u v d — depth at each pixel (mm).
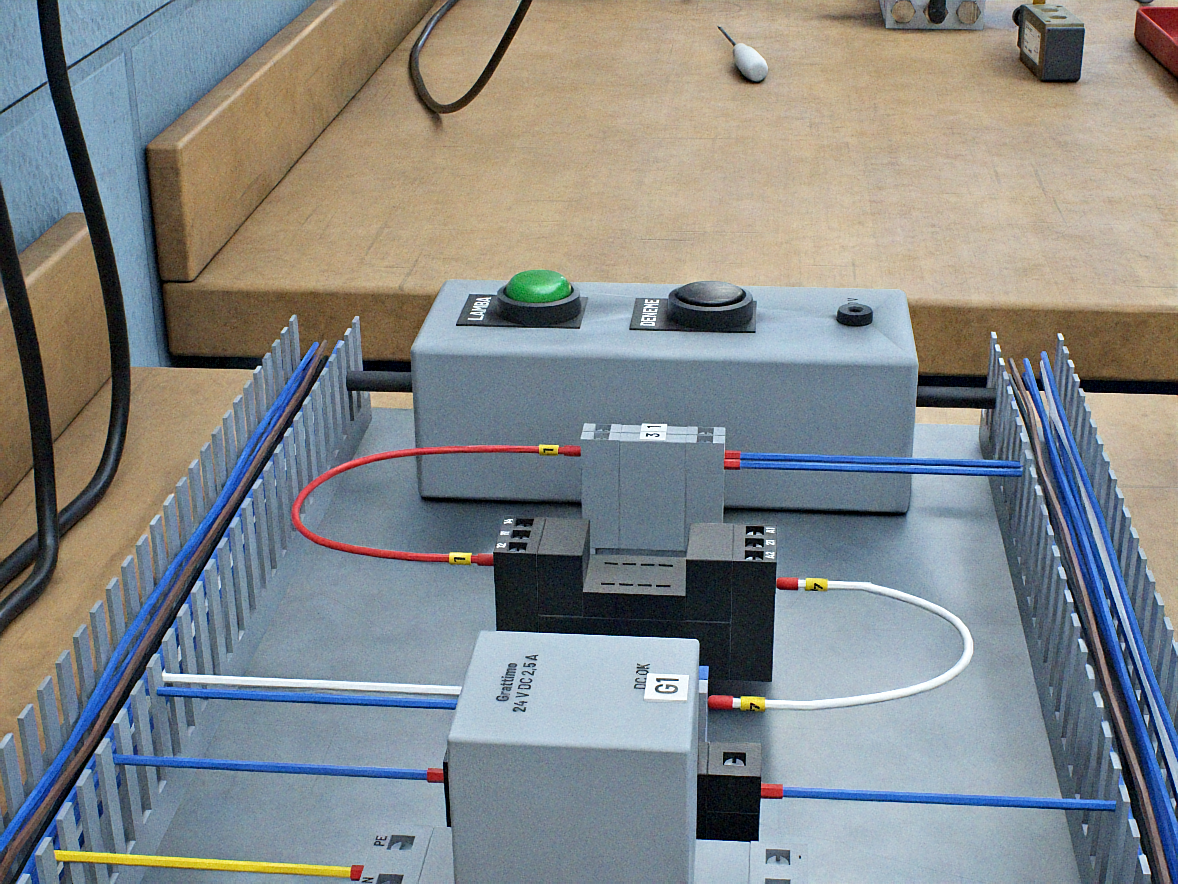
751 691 524
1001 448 616
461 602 573
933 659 539
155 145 870
